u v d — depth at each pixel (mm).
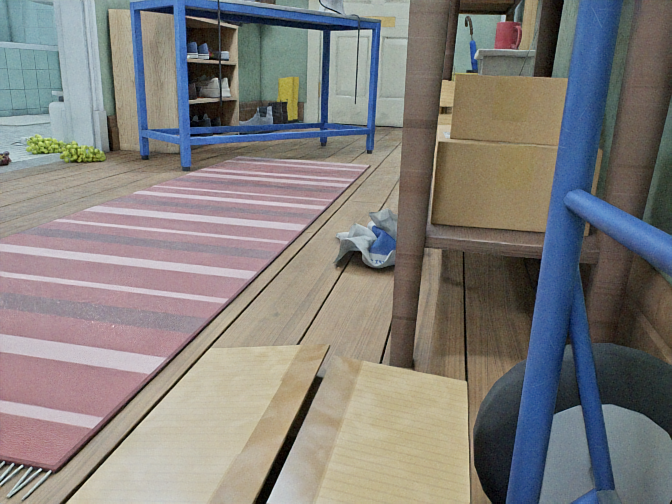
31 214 1568
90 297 1007
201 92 3212
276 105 4189
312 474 320
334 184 2132
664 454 444
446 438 367
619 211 303
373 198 1944
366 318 979
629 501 462
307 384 393
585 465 460
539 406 414
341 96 4743
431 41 675
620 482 458
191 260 1222
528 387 416
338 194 1956
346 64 4654
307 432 356
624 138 663
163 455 335
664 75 635
